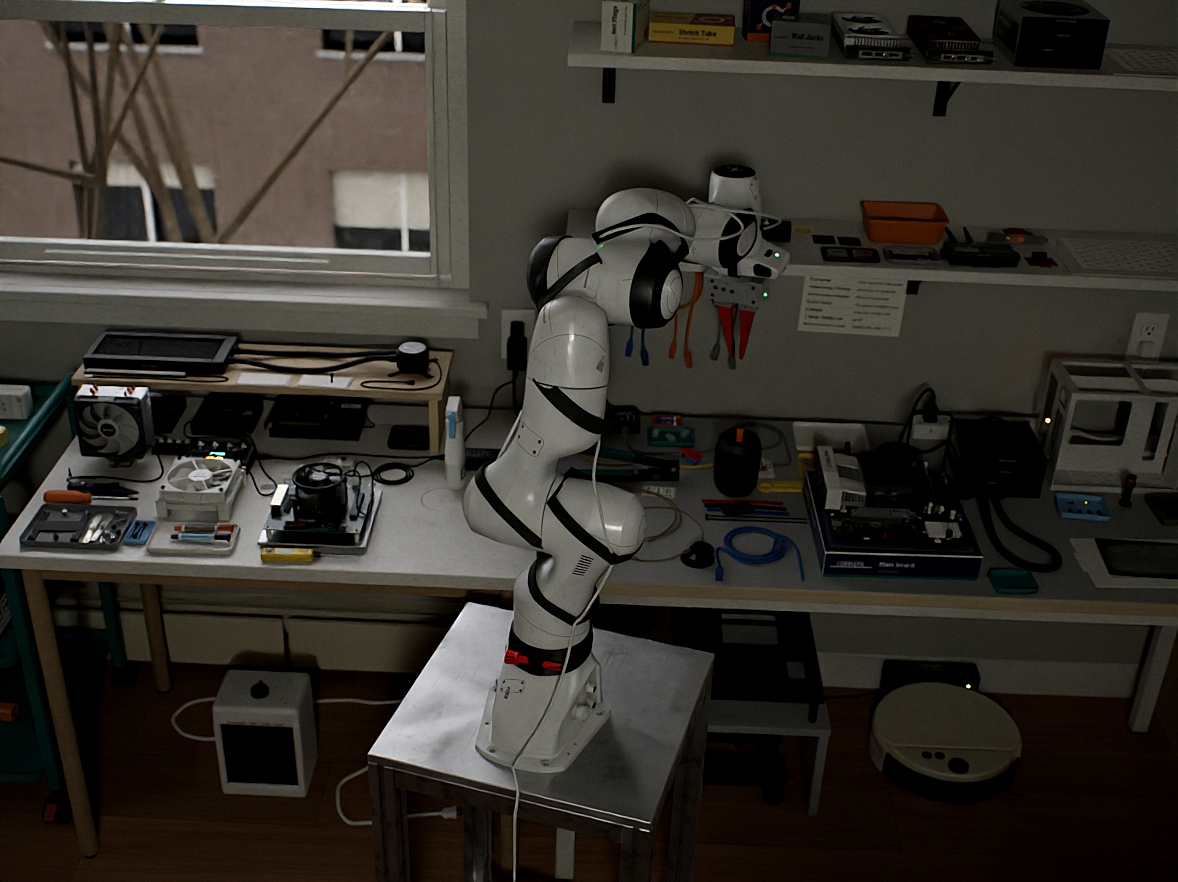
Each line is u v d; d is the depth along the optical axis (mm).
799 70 2375
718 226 2190
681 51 2410
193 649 3265
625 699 2097
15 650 2708
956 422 2742
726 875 2811
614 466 2724
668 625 2925
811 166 2715
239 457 2647
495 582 2393
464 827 2502
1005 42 2449
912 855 2871
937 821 2958
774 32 2383
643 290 1832
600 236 1881
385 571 2393
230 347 2768
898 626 3252
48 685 2575
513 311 2881
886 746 3043
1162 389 2667
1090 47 2377
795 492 2659
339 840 2863
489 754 1971
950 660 3291
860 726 3218
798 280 2833
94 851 2792
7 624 2761
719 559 2454
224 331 2929
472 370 2957
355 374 2739
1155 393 2671
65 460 2682
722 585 2385
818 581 2404
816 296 2848
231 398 2873
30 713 2993
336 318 2894
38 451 3089
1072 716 3268
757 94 2649
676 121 2680
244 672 2936
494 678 2131
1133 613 2386
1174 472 2702
